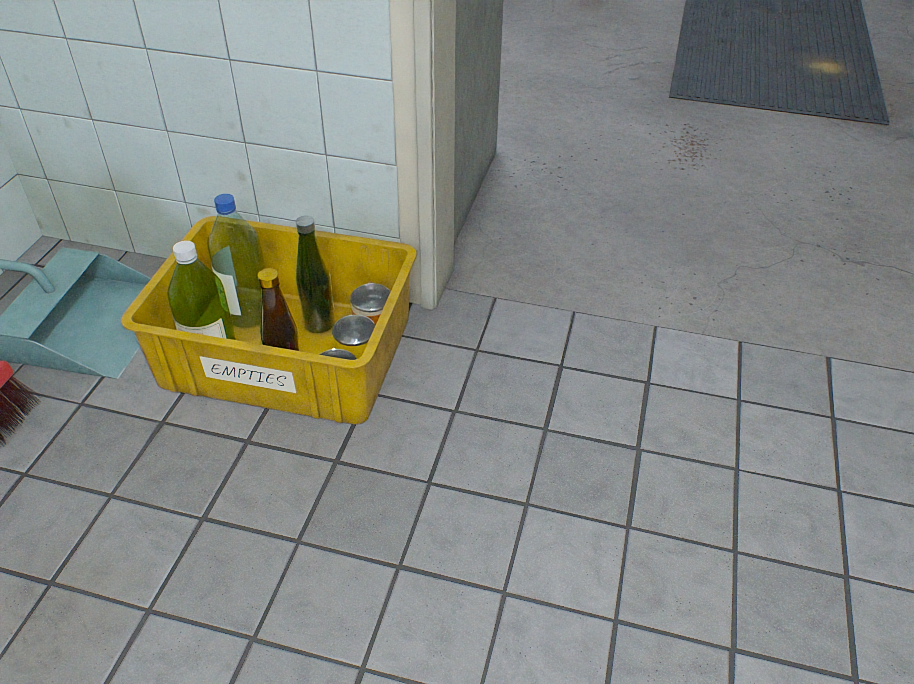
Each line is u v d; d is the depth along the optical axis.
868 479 1.309
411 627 1.124
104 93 1.468
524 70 2.356
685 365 1.493
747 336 1.549
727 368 1.488
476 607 1.146
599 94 2.252
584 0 2.734
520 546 1.217
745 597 1.160
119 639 1.109
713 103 2.217
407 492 1.287
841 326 1.571
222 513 1.259
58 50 1.433
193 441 1.359
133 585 1.168
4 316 1.475
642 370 1.483
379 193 1.454
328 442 1.361
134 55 1.398
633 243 1.759
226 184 1.534
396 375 1.473
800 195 1.896
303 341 1.525
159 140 1.507
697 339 1.543
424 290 1.569
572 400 1.432
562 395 1.440
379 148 1.392
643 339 1.542
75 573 1.182
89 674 1.075
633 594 1.161
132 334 1.541
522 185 1.921
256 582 1.173
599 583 1.174
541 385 1.456
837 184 1.930
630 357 1.507
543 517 1.254
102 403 1.420
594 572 1.186
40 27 1.411
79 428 1.379
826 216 1.835
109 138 1.535
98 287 1.640
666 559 1.202
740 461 1.335
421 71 1.268
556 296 1.631
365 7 1.232
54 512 1.258
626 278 1.673
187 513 1.259
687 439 1.367
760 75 2.329
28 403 1.379
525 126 2.122
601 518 1.254
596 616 1.139
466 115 1.636
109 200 1.644
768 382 1.463
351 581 1.175
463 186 1.733
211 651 1.098
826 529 1.241
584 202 1.871
